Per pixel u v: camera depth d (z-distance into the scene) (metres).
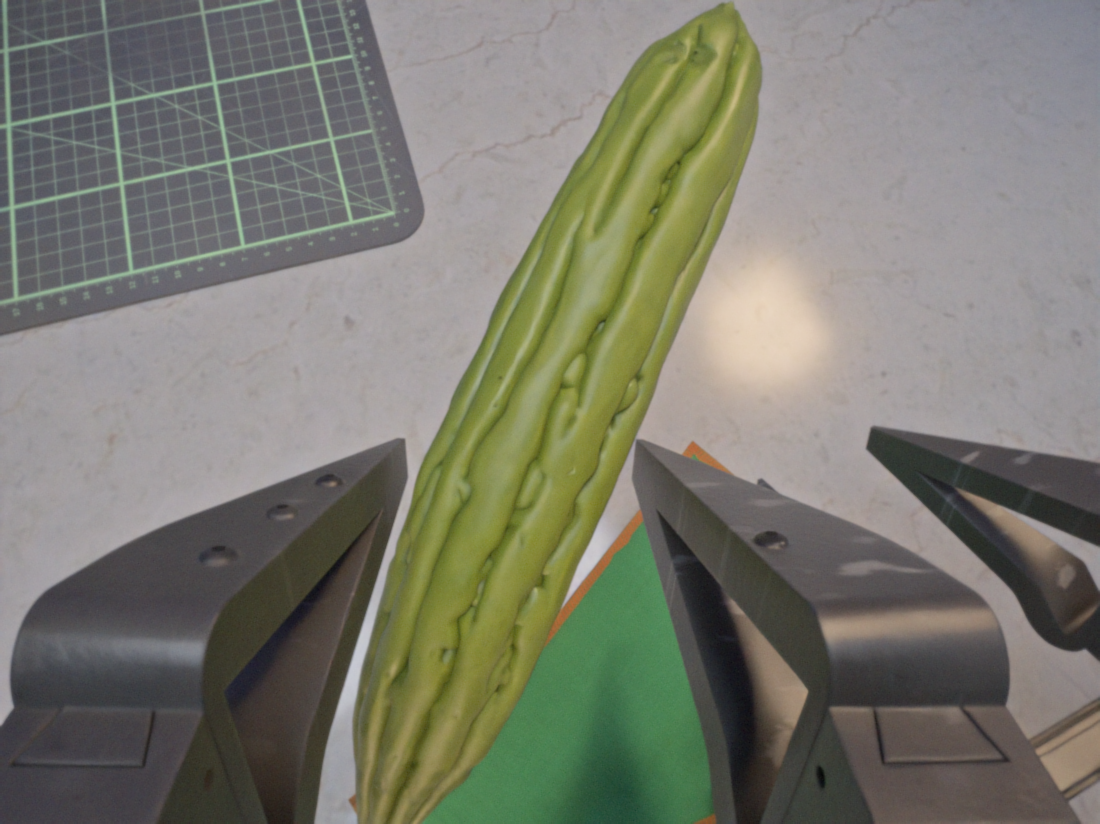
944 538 0.289
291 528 0.092
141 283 0.311
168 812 0.062
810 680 0.074
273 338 0.307
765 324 0.320
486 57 0.367
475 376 0.133
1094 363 0.320
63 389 0.295
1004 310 0.327
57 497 0.280
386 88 0.354
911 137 0.361
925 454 0.199
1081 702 0.269
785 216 0.340
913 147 0.358
